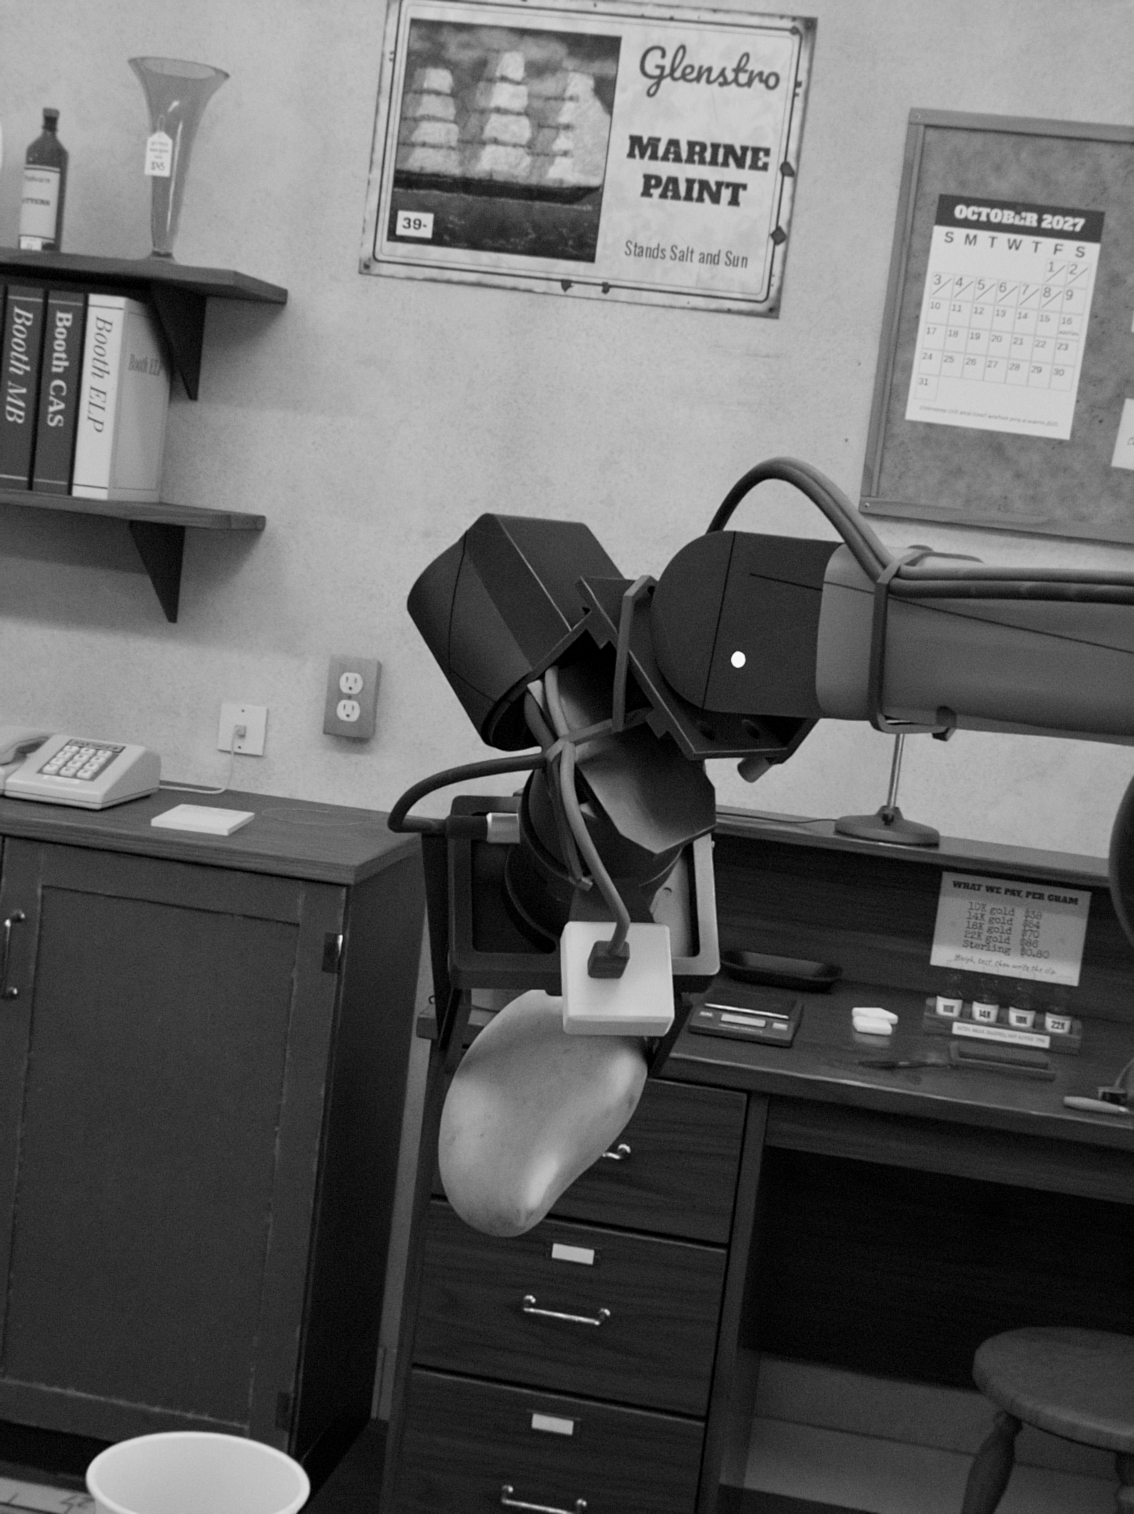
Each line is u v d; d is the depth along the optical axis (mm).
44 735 3188
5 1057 2995
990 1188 3185
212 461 3337
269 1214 2957
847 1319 3242
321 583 3326
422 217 3240
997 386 3113
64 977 2975
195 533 3353
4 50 3329
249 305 3302
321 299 3282
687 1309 2700
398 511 3294
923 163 3100
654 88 3162
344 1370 3218
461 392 3259
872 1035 2885
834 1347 3249
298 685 3348
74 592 3396
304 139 3262
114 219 3326
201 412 3332
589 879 806
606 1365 2726
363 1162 3161
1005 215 3087
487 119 3209
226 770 3382
